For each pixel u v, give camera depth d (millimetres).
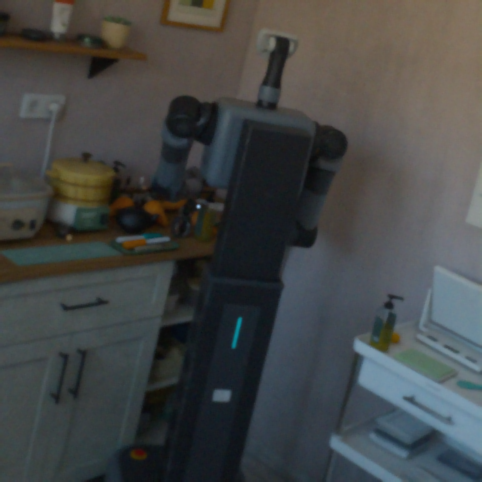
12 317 2565
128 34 3048
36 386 2692
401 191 3205
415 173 3175
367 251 3275
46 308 2649
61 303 2674
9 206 2657
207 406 2580
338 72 3401
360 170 3314
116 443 3009
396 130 3232
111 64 3048
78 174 2894
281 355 3481
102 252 2774
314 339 3392
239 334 2574
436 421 2601
